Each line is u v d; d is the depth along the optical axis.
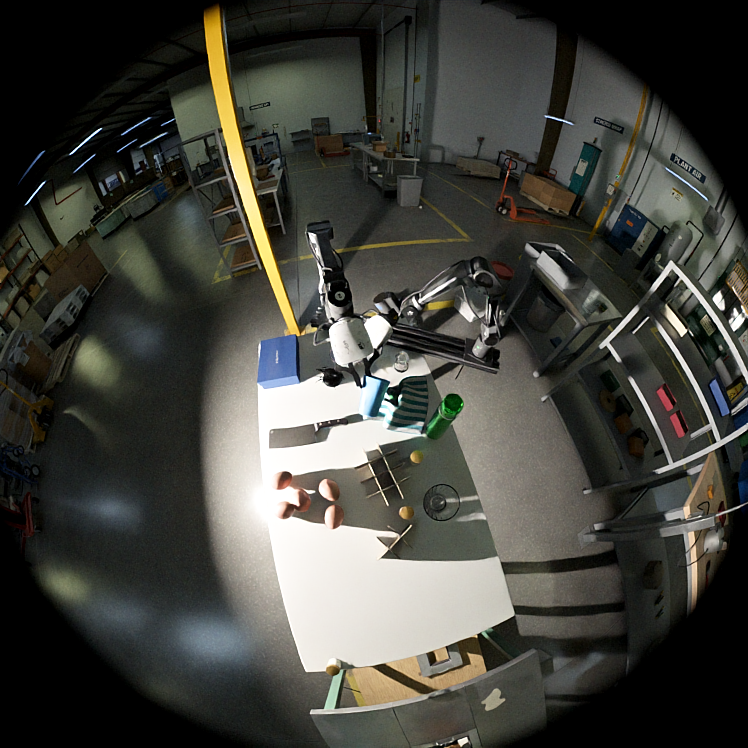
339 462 0.765
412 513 0.631
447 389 1.871
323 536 0.635
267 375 0.871
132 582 0.892
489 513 1.355
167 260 3.350
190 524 1.269
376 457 0.774
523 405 1.776
